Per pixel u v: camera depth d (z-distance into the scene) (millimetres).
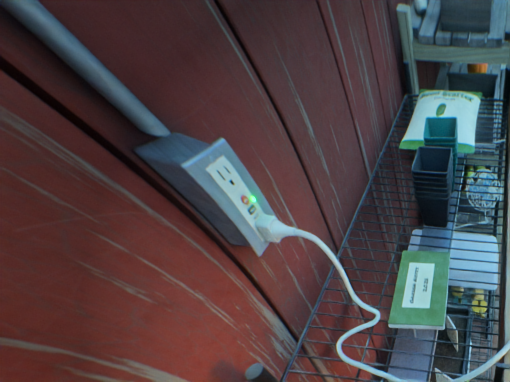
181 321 471
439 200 731
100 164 425
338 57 814
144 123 432
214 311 504
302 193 678
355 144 910
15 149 398
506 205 748
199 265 484
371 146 1025
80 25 435
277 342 630
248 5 587
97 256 420
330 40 788
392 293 1346
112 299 427
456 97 1027
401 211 1411
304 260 698
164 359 463
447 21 1167
